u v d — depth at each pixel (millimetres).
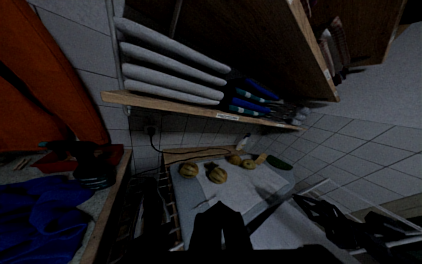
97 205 284
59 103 257
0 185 272
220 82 259
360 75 628
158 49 191
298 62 337
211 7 217
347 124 666
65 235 199
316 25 310
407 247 992
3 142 266
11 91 230
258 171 647
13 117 247
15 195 229
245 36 278
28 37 178
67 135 362
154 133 524
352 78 653
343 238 223
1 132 253
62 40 266
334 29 296
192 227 288
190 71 214
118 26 145
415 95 495
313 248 62
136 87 193
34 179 287
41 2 225
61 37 263
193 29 302
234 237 74
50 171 330
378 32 394
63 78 228
